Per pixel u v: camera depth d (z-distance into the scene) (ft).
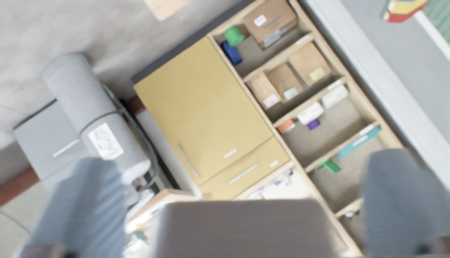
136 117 10.650
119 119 7.824
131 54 9.170
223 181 9.413
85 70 7.941
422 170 0.491
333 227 0.294
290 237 0.285
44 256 0.409
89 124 7.661
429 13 5.478
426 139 8.913
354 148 9.814
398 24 7.649
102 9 7.395
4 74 7.410
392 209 0.473
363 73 9.250
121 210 0.570
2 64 7.166
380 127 9.403
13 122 8.850
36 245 0.420
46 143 8.844
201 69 9.739
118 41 8.482
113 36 8.244
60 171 8.748
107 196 0.513
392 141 9.239
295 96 10.520
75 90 7.763
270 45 10.451
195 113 9.645
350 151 9.814
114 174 0.544
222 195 9.383
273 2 9.840
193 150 9.560
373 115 9.323
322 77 10.498
